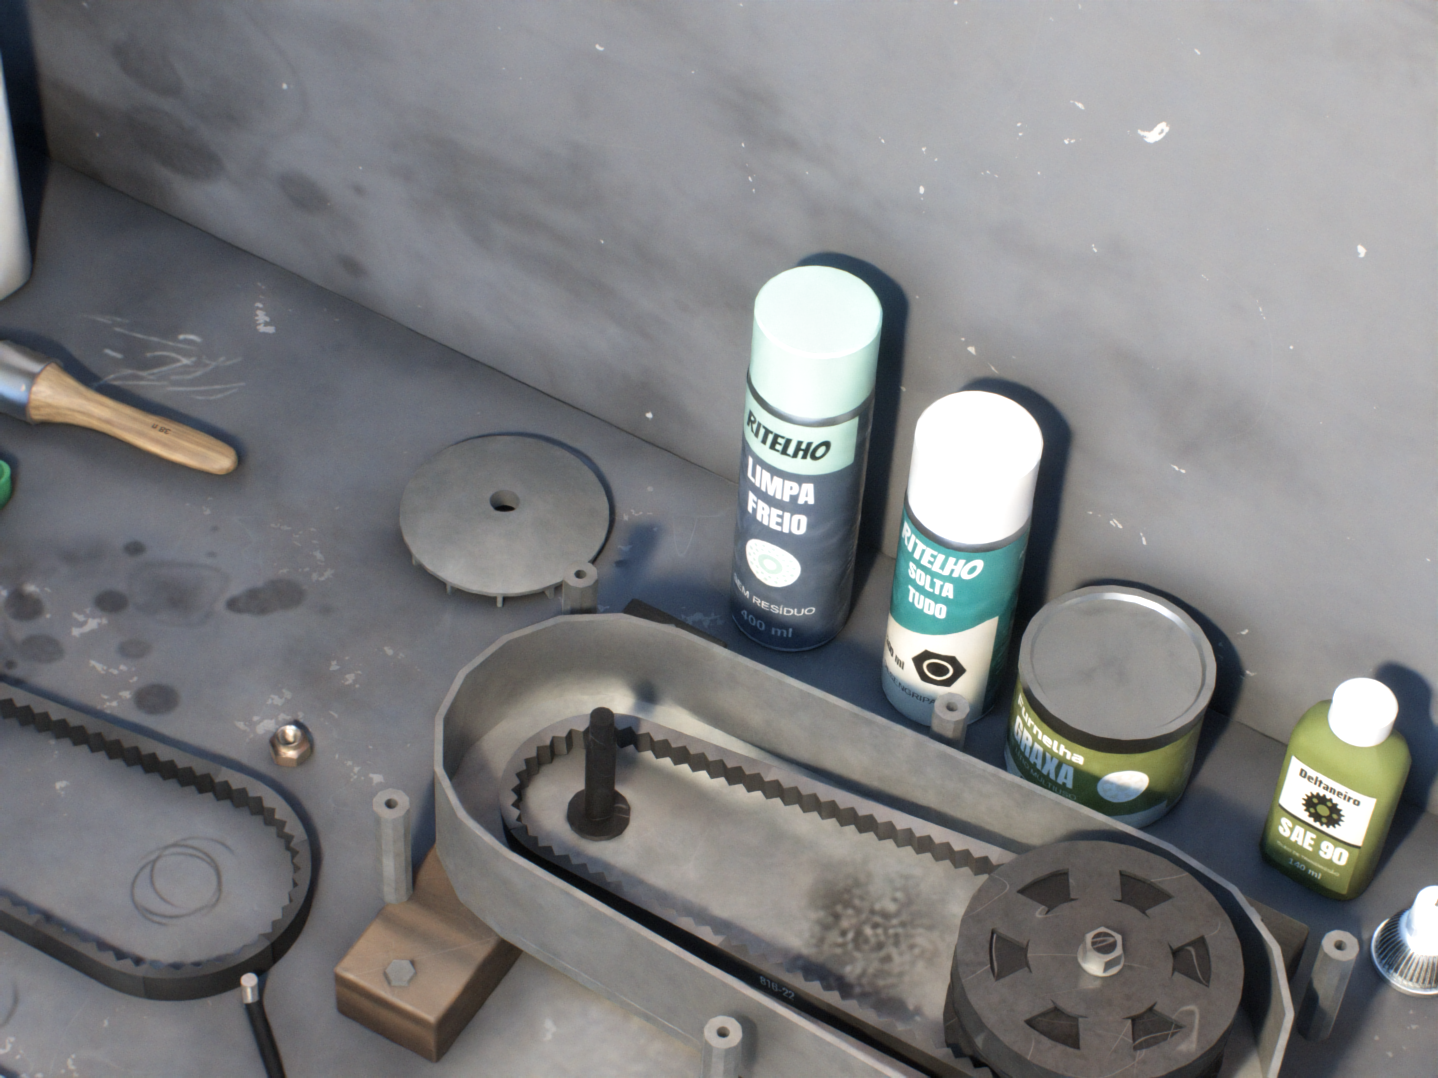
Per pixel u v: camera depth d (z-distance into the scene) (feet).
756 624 6.114
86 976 5.609
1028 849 5.664
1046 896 5.330
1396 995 5.799
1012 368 5.814
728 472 6.394
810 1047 5.259
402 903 5.593
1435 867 5.975
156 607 6.103
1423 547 5.613
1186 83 5.192
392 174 6.293
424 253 6.404
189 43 6.330
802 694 5.650
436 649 6.095
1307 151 5.164
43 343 6.478
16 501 6.230
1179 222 5.394
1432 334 5.288
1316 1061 5.702
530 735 5.788
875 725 5.618
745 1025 5.322
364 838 5.827
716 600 6.219
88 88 6.577
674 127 5.827
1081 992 5.208
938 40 5.387
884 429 6.088
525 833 5.586
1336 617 5.832
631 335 6.264
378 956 5.525
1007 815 5.626
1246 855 5.957
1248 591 5.898
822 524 5.886
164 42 6.365
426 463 6.306
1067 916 5.294
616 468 6.399
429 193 6.277
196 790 5.860
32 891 5.704
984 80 5.396
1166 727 5.765
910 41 5.418
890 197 5.680
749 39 5.595
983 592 5.784
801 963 5.544
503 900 5.479
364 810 5.863
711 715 5.808
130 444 6.338
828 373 5.596
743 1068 5.415
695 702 5.803
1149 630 5.909
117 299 6.565
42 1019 5.551
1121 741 5.745
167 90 6.458
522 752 5.693
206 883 5.743
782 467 5.776
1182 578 5.961
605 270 6.175
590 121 5.924
